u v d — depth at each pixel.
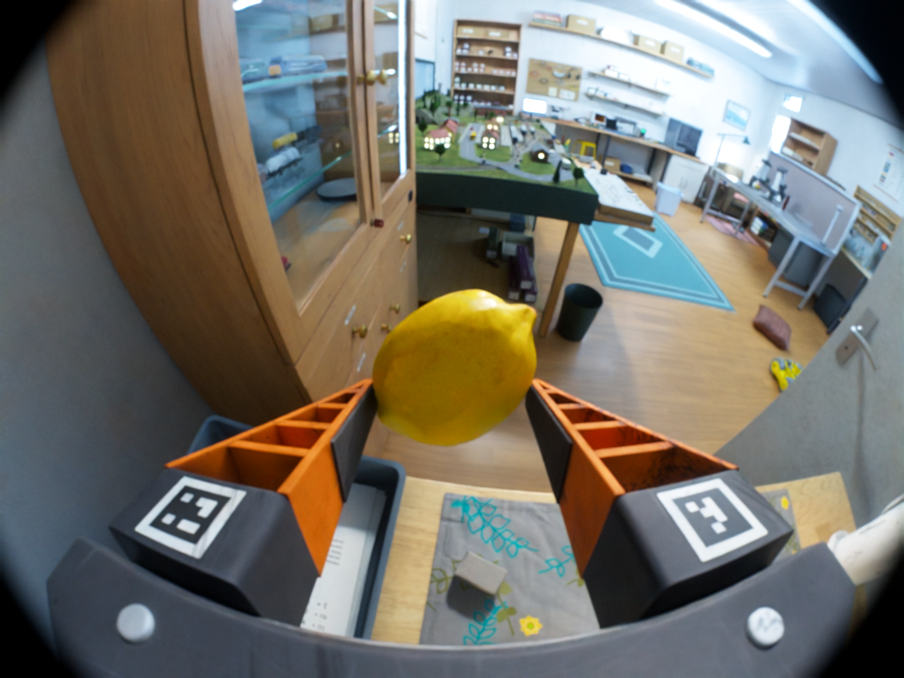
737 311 2.047
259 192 0.332
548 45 3.229
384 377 0.107
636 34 2.716
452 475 1.191
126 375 0.451
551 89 3.687
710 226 3.416
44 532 0.196
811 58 0.972
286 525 0.051
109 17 0.103
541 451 0.103
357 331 0.735
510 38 3.239
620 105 3.620
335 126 0.971
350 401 0.105
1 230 0.144
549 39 3.160
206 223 0.312
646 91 3.346
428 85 2.491
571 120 3.867
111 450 0.400
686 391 1.481
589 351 1.676
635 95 3.443
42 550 0.177
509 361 0.101
